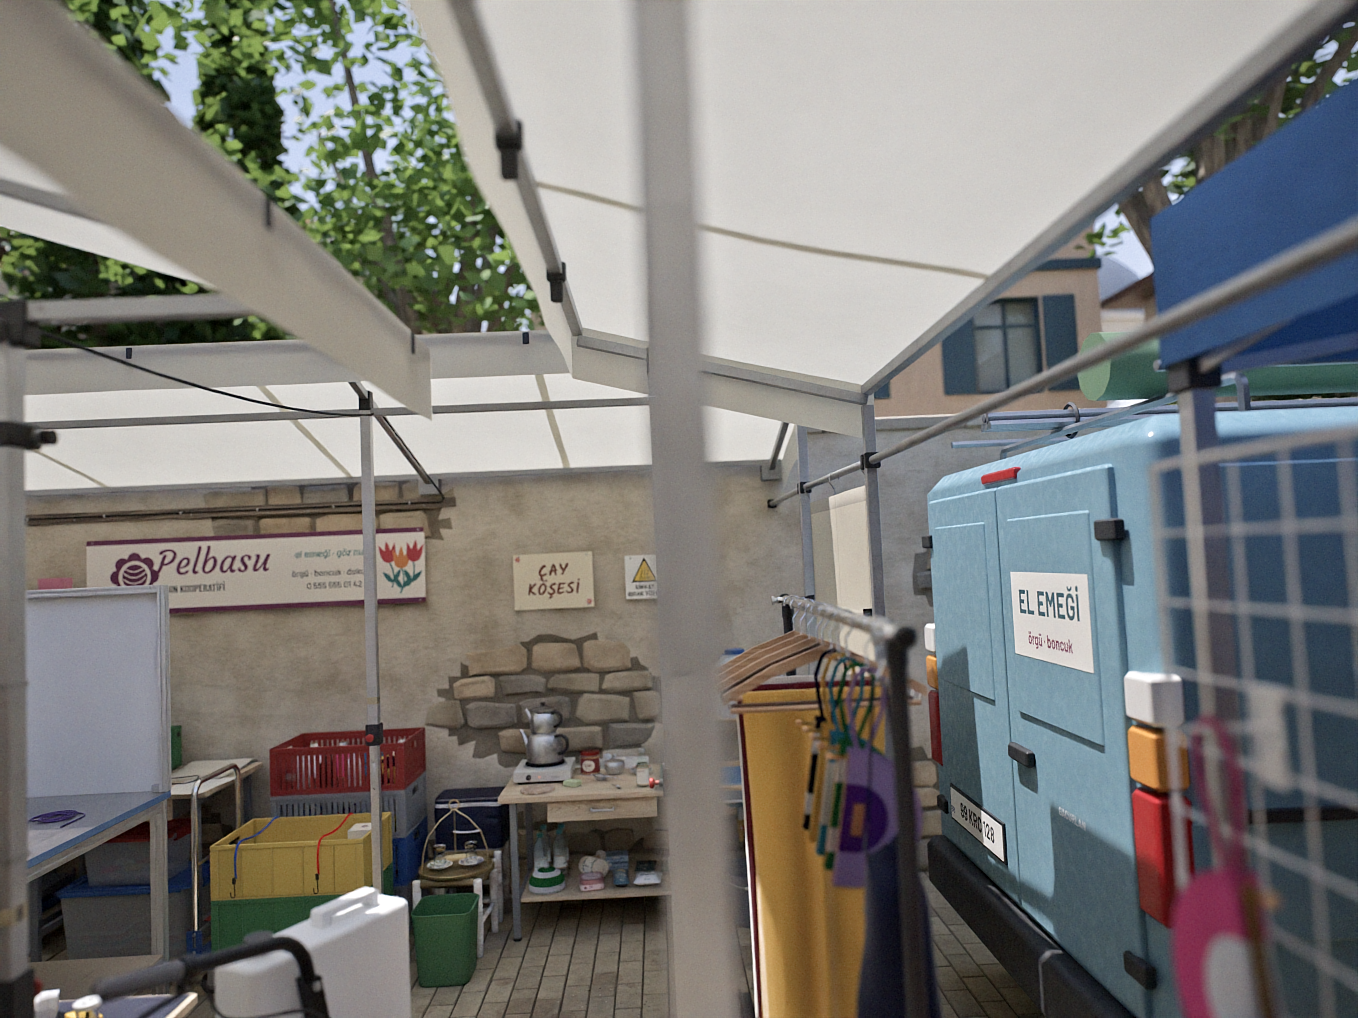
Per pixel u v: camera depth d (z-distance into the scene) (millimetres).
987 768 3102
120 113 869
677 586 570
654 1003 3465
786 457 4623
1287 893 2024
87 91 816
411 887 4300
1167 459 2091
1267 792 2036
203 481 4705
